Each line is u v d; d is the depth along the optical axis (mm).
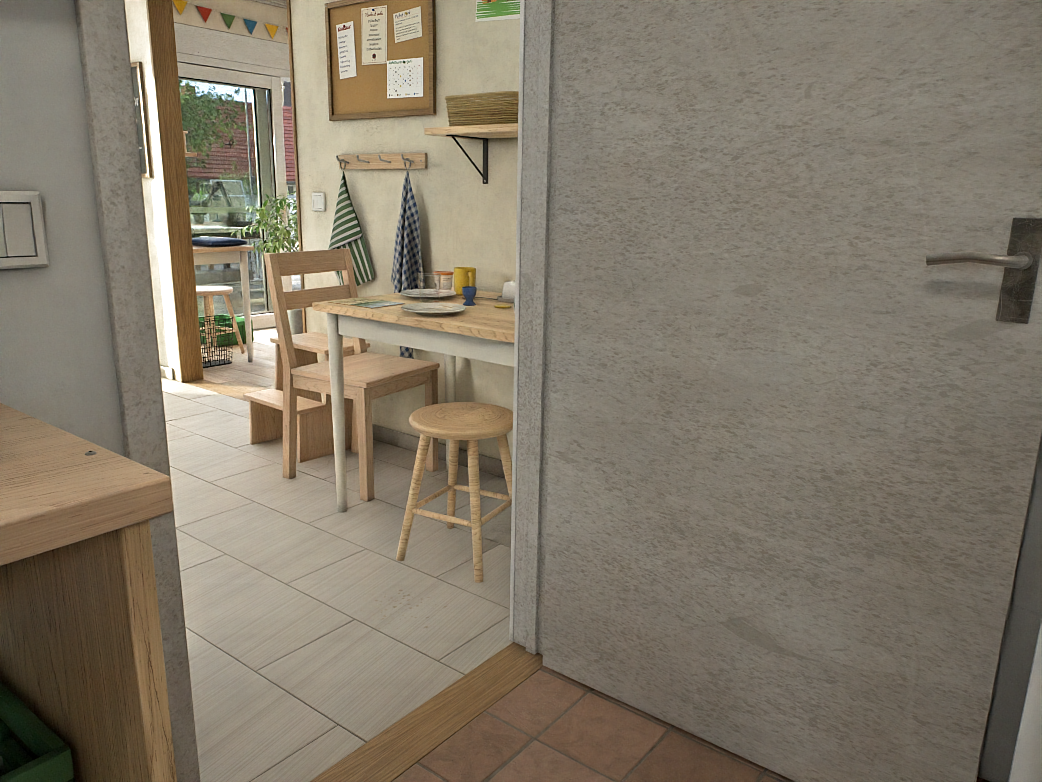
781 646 1478
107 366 948
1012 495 1194
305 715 1688
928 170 1183
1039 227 1107
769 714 1520
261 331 6252
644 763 1565
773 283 1360
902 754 1373
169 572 1047
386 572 2330
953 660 1292
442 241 3104
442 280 2944
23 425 661
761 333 1390
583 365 1638
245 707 1710
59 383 908
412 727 1657
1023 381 1158
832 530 1376
